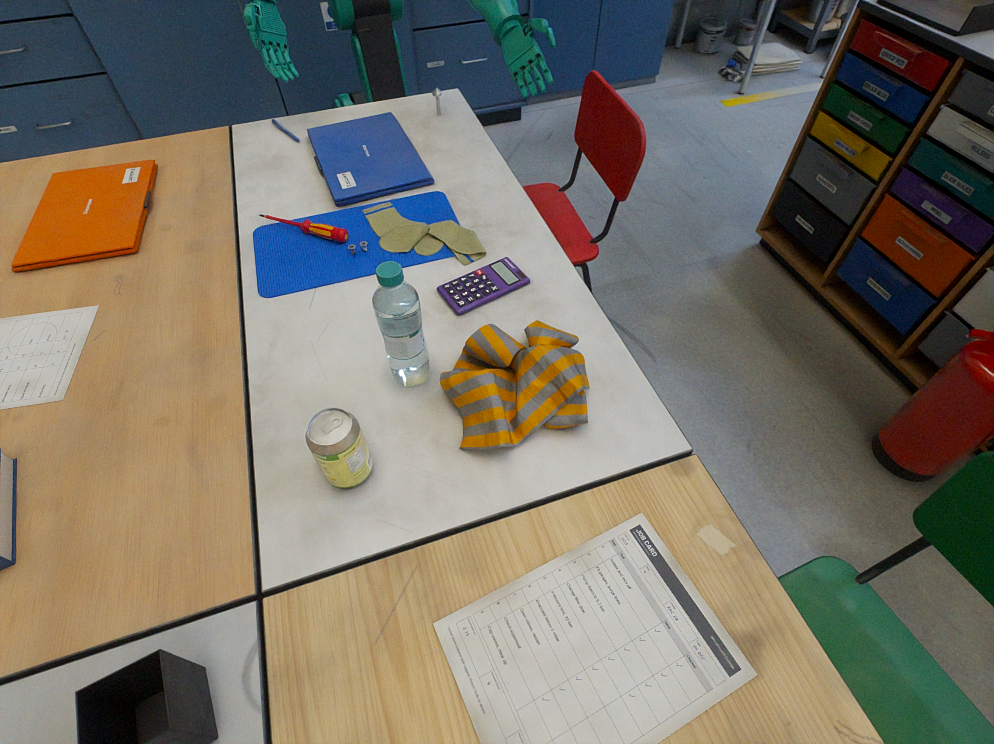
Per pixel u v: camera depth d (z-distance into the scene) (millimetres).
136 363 865
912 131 1478
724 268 2084
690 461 747
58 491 727
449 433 778
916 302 1583
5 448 769
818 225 1842
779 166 2528
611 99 1333
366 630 615
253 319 924
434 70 2468
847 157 1672
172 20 1996
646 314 1933
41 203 1106
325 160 1200
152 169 1188
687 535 681
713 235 2211
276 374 849
